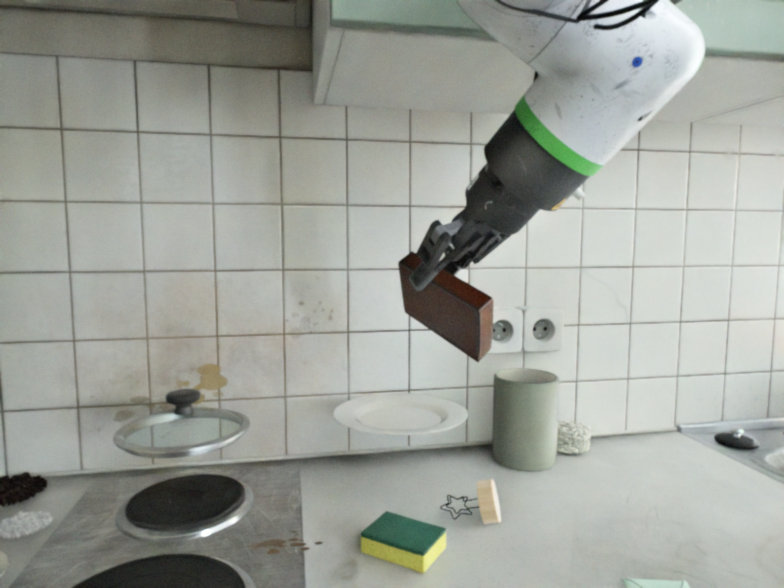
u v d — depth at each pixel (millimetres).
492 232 616
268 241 838
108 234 794
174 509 676
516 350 891
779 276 1020
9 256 772
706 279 991
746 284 1008
